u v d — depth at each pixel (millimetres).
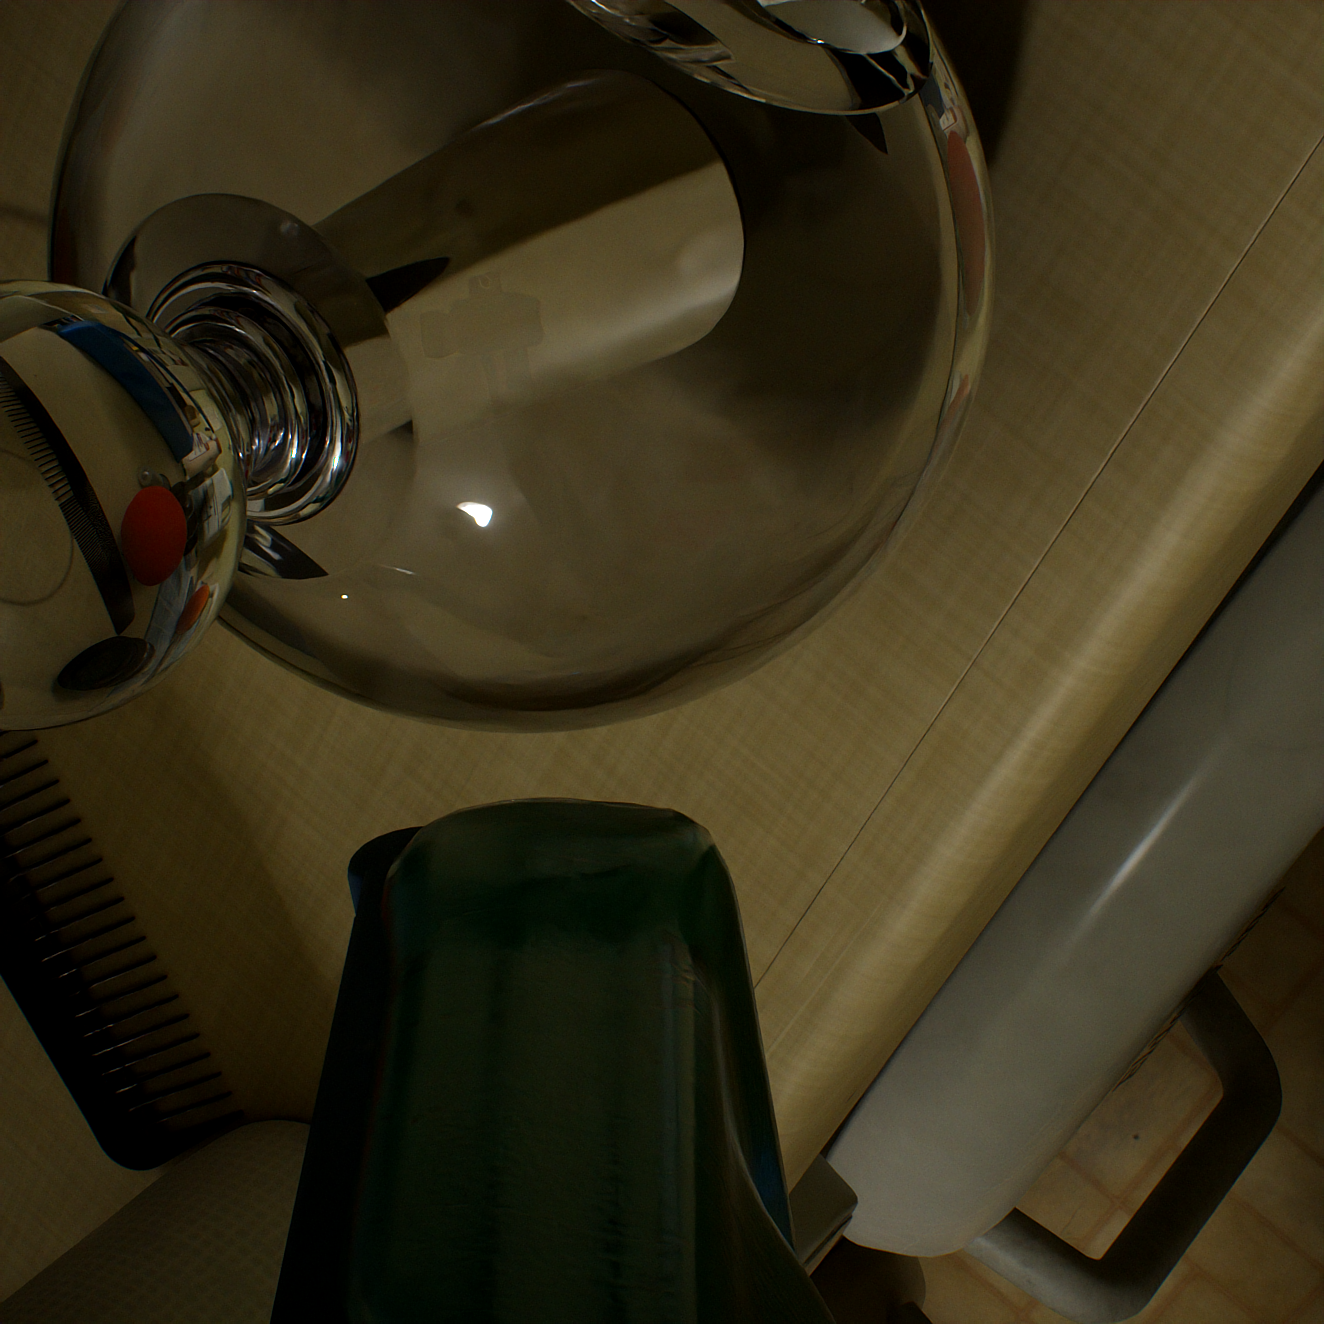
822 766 301
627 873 95
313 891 346
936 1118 651
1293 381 260
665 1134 81
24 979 376
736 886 312
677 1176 79
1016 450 276
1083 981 613
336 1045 89
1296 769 586
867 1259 1084
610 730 314
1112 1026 622
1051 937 608
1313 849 1345
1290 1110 1401
